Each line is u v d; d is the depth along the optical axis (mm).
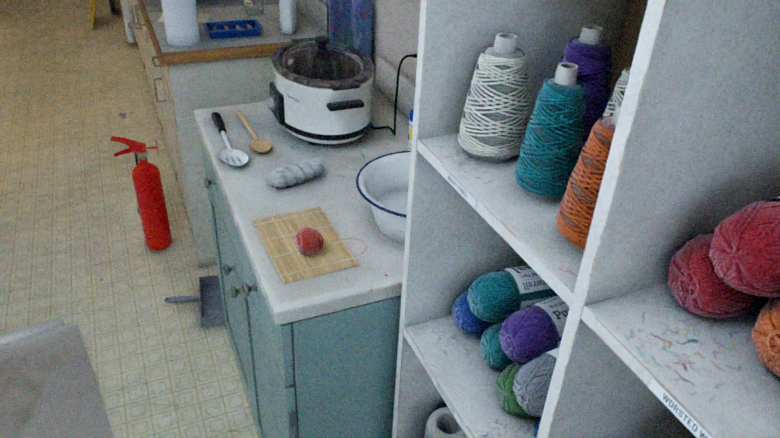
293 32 2348
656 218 625
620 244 624
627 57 1005
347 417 1328
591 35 882
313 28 2420
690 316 645
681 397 555
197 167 2404
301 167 1442
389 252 1260
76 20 5330
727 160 622
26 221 2865
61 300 2437
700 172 615
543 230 765
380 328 1227
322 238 1229
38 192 3071
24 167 3265
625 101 545
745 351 606
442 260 1114
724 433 525
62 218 2896
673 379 572
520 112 864
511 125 866
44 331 1028
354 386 1286
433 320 1183
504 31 920
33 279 2533
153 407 2034
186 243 2776
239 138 1647
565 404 742
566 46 909
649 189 597
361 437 1382
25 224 2845
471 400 1028
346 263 1219
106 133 3622
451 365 1090
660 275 680
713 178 628
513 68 833
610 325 629
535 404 892
